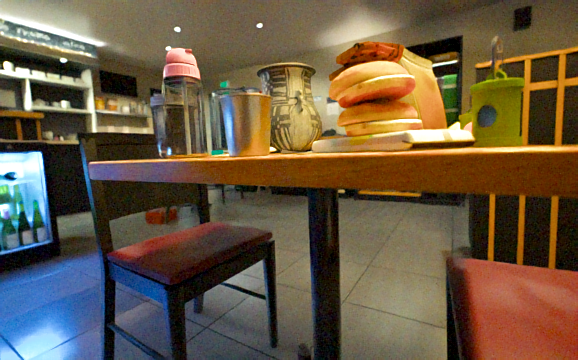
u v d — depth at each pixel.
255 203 4.020
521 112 1.409
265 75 0.885
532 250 1.442
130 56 4.586
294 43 4.325
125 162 0.466
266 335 1.112
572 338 0.393
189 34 3.846
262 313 1.265
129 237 2.565
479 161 0.209
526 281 0.550
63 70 4.119
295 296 1.402
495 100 0.305
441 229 2.411
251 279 1.610
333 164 0.271
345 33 4.030
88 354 1.047
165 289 0.674
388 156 0.244
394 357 0.968
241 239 0.904
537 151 0.192
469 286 0.552
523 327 0.417
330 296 0.650
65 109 3.947
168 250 0.831
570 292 0.504
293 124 0.836
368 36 4.172
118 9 3.124
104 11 3.154
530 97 1.385
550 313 0.451
